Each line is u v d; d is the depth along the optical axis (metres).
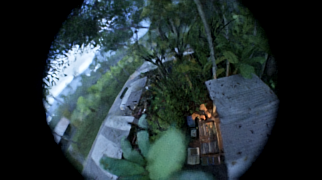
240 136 0.937
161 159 0.561
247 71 1.112
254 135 0.761
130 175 1.100
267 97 0.958
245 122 1.047
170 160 0.475
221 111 1.537
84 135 7.377
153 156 0.709
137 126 1.506
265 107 0.896
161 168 0.500
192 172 0.699
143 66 9.155
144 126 1.769
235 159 0.710
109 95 13.927
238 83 1.728
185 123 4.175
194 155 2.614
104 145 2.901
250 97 1.277
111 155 2.349
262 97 1.062
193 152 2.703
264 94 1.057
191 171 0.722
